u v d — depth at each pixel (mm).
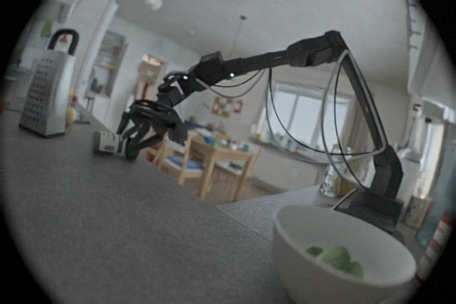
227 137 3513
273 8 2215
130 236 168
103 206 196
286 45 3245
